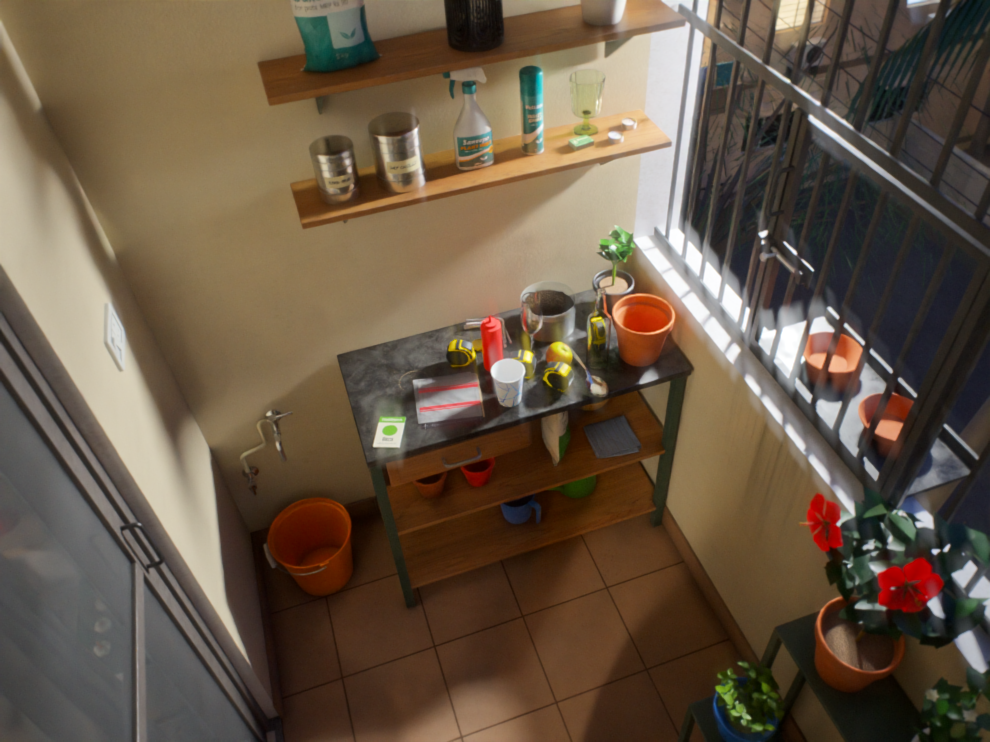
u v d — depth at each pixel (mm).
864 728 1625
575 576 2685
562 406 2156
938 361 1419
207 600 1902
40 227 1414
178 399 2180
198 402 2295
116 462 1520
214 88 1726
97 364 1528
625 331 2144
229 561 2266
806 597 1981
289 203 1968
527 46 1710
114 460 1515
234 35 1668
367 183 1911
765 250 1821
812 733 2148
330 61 1639
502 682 2439
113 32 1590
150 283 1990
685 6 1933
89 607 1327
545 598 2633
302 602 2662
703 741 2291
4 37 1510
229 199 1909
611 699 2388
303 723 2378
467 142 1876
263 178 1902
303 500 2652
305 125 1848
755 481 2079
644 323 2285
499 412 2150
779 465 1937
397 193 1874
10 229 1264
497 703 2394
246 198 1922
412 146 1805
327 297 2196
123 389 1661
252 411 2386
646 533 2793
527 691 2416
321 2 1561
